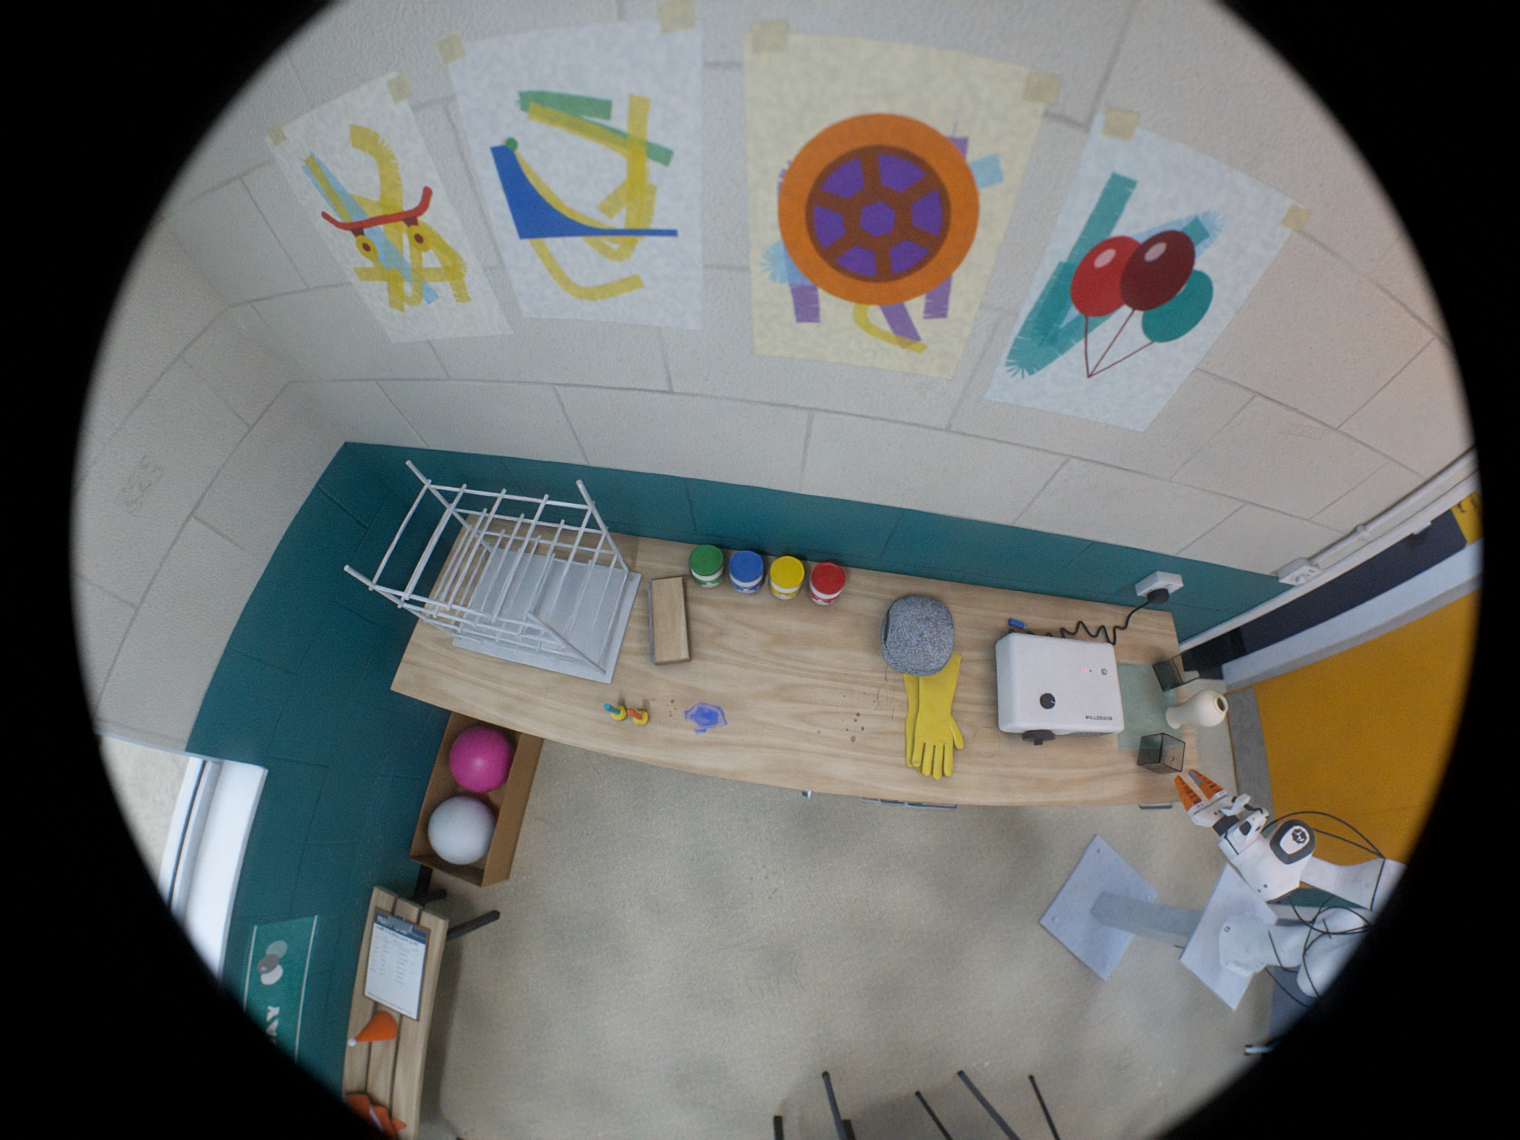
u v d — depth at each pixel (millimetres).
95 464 341
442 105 322
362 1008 778
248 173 334
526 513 1134
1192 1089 861
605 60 300
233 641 662
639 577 1078
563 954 1247
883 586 1101
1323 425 470
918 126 333
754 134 361
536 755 1580
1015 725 853
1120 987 1172
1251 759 1514
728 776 871
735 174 401
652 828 1510
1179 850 1438
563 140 370
